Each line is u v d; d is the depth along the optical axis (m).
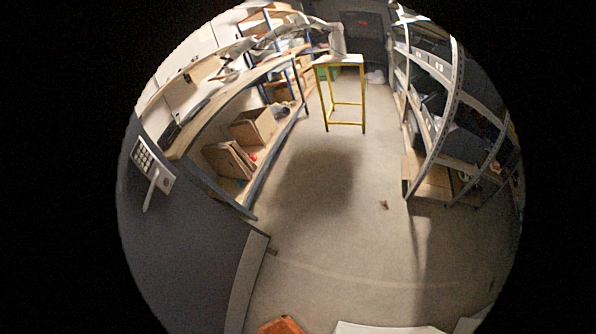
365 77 2.283
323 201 1.196
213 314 0.486
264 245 1.036
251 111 1.255
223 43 0.609
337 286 0.882
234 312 0.679
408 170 1.071
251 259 0.895
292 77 1.498
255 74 0.745
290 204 1.233
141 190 0.184
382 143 1.378
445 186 0.938
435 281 0.718
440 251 0.817
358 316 0.744
